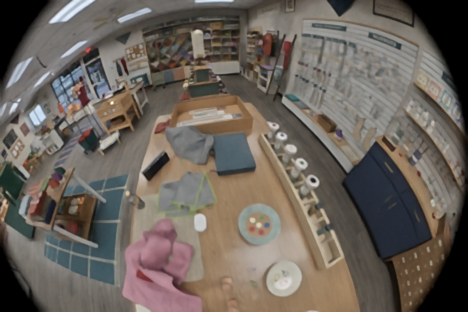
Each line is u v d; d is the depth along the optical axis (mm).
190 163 604
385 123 897
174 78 4511
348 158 1445
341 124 1669
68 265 640
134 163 1833
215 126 708
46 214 425
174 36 3328
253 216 432
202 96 2220
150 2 1429
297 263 319
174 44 3735
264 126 782
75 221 965
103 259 880
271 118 2518
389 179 726
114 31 2314
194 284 293
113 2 743
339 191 1403
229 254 358
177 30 3212
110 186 1540
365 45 724
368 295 462
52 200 535
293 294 254
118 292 682
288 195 477
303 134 2181
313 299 227
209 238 392
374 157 896
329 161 1749
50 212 475
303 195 469
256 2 2242
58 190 672
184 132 650
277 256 343
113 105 1919
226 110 915
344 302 182
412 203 419
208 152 593
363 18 484
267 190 503
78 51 1945
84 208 1003
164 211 447
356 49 890
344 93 1365
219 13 3134
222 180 540
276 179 534
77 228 854
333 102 1685
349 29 795
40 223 389
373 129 1087
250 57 4066
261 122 812
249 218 428
